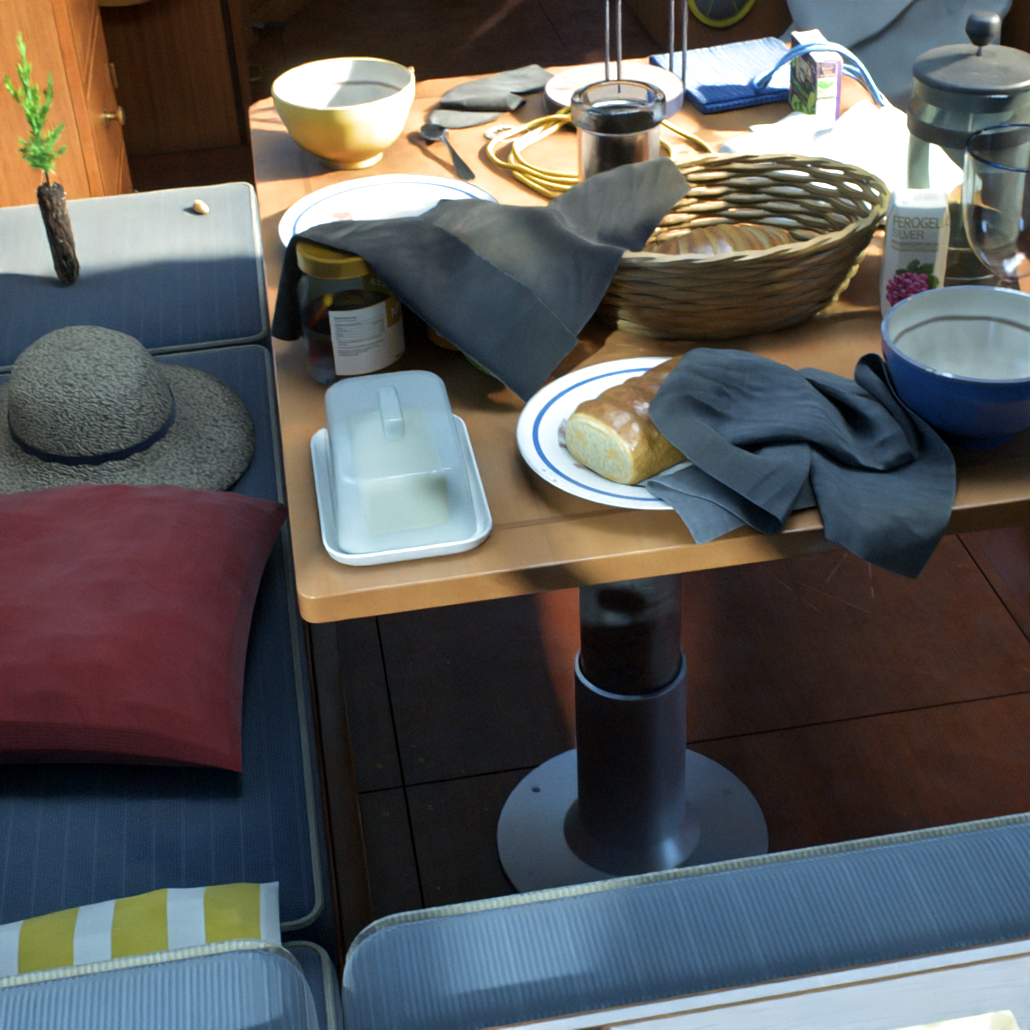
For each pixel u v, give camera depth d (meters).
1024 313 1.160
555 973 0.593
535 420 1.156
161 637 1.307
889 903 0.612
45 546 1.403
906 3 3.224
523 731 1.981
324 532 1.066
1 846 1.258
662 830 1.759
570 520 1.086
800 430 1.088
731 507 1.057
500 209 1.245
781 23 3.677
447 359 1.269
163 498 1.462
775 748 1.937
